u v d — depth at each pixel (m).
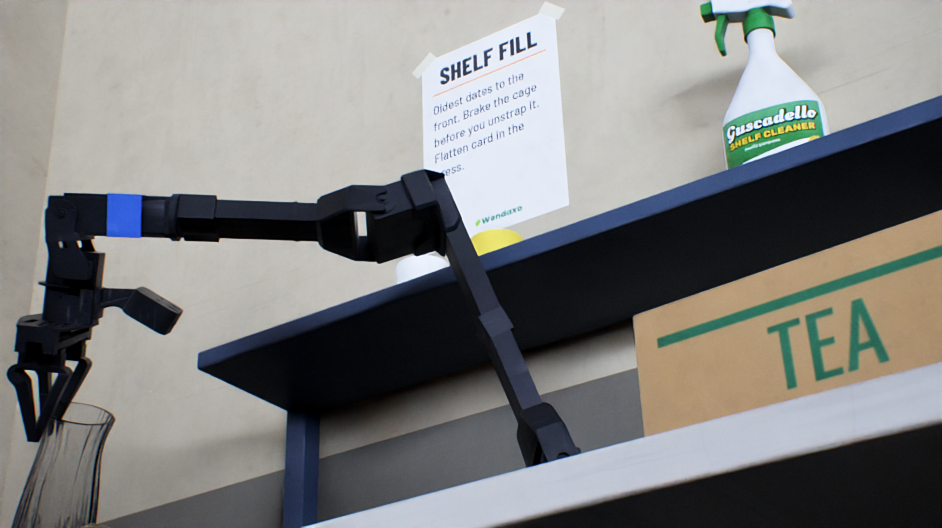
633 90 1.710
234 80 2.146
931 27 1.520
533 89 1.800
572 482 0.817
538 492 0.827
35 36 2.385
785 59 1.606
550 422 1.235
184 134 2.160
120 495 1.922
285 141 2.026
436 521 0.859
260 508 1.775
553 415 1.244
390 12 2.011
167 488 1.879
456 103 1.867
